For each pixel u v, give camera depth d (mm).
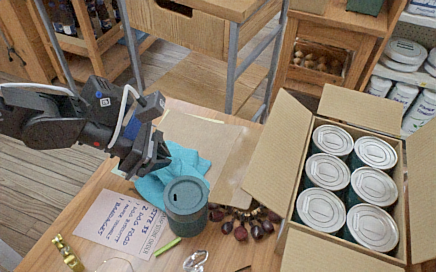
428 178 455
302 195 487
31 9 1730
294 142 530
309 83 1887
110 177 620
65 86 2108
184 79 1470
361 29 1434
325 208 472
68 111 477
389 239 444
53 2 1775
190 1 941
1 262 768
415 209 450
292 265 386
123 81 2179
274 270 514
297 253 402
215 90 1427
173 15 1007
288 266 384
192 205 484
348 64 2057
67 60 2169
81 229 542
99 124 504
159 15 1038
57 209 1487
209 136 698
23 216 1454
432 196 430
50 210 1482
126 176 538
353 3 1478
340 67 2015
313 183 505
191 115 748
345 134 585
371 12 1478
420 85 1597
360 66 1588
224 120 750
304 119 576
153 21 1070
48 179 1599
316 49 1999
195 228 511
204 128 719
